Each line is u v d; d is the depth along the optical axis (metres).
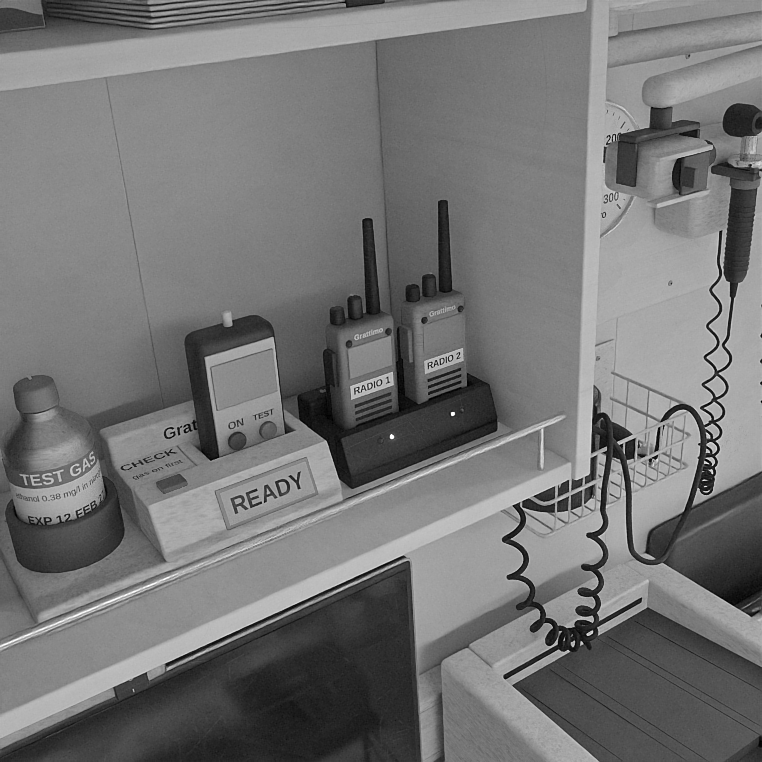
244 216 0.894
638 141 0.780
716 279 1.302
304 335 0.976
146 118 0.812
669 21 1.117
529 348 0.844
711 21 0.857
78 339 0.843
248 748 0.880
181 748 0.834
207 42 0.534
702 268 1.277
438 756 1.260
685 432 1.181
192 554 0.713
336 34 0.576
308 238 0.941
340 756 0.955
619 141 0.794
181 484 0.719
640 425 1.346
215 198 0.871
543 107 0.743
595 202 0.740
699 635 1.214
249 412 0.764
